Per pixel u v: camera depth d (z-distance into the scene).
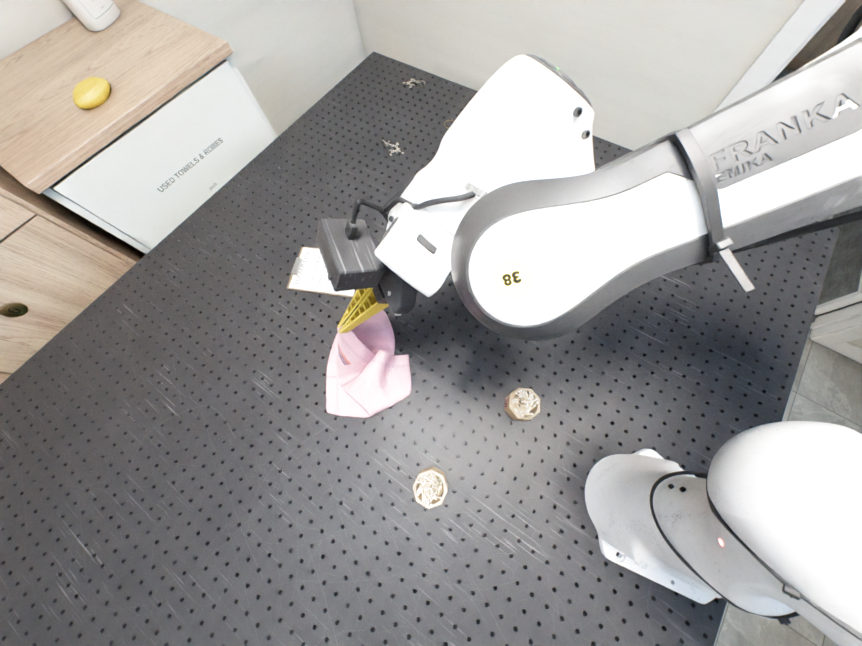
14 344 0.732
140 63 0.741
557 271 0.155
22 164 0.637
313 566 0.477
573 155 0.220
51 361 0.625
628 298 0.606
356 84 0.883
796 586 0.178
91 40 0.789
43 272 0.707
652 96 1.063
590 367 0.571
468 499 0.498
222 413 0.569
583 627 0.434
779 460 0.184
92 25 0.789
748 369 0.546
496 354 0.580
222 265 0.686
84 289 0.787
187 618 0.462
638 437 0.517
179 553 0.493
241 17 1.133
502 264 0.162
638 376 0.552
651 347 0.569
